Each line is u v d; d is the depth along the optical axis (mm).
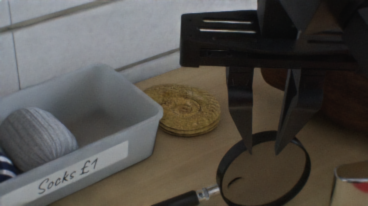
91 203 732
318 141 823
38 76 831
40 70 829
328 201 741
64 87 819
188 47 541
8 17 771
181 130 818
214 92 901
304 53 530
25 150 715
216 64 554
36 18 807
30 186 690
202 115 832
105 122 840
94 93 849
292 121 581
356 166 656
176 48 956
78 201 734
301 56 553
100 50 867
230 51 555
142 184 757
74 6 829
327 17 443
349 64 550
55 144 718
